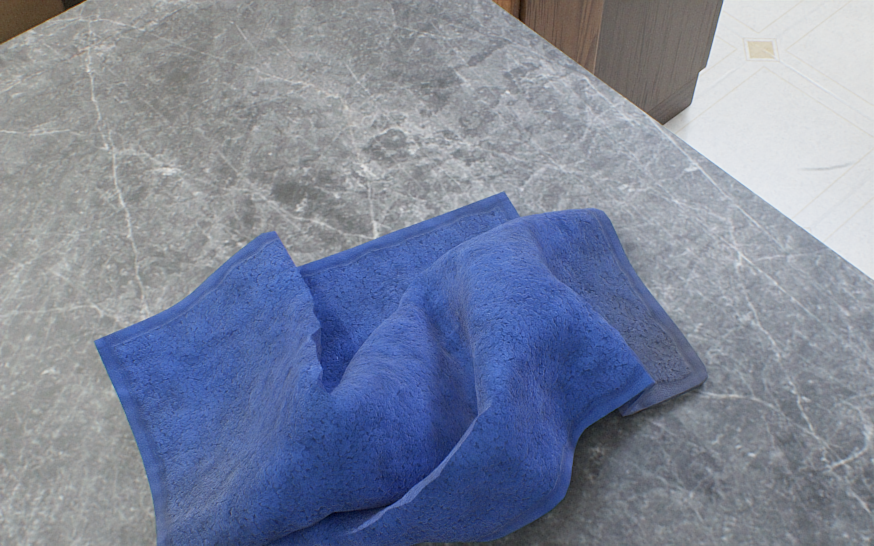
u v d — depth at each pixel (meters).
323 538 0.372
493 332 0.376
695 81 1.707
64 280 0.470
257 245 0.449
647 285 0.462
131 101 0.534
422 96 0.532
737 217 0.483
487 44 0.553
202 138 0.518
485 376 0.367
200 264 0.473
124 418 0.429
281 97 0.534
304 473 0.358
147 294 0.464
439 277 0.435
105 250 0.479
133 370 0.437
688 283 0.462
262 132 0.520
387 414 0.368
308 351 0.383
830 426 0.420
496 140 0.514
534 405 0.377
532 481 0.367
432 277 0.439
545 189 0.495
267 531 0.364
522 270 0.399
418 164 0.506
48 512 0.406
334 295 0.457
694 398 0.429
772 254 0.470
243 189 0.499
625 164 0.503
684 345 0.437
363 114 0.526
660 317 0.444
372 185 0.498
